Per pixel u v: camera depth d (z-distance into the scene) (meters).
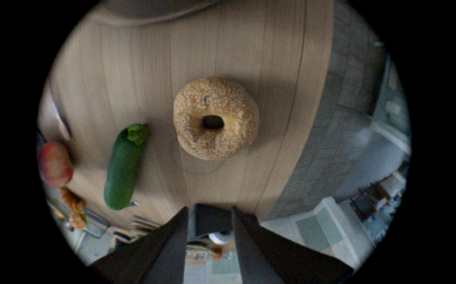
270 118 0.134
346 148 1.382
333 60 0.799
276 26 0.084
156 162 0.160
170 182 0.182
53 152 0.099
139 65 0.097
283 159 0.167
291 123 0.139
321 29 0.080
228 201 0.214
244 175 0.179
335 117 1.115
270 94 0.120
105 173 0.172
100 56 0.082
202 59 0.101
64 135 0.119
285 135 0.147
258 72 0.109
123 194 0.138
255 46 0.096
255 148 0.155
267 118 0.134
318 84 0.113
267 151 0.158
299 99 0.123
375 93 0.927
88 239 0.804
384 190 1.919
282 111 0.130
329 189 1.930
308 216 2.255
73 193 0.231
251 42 0.094
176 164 0.162
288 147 0.157
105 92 0.105
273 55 0.100
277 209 2.052
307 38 0.088
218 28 0.086
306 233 1.905
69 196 0.216
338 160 1.497
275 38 0.091
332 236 1.575
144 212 0.242
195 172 0.171
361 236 1.426
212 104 0.097
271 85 0.115
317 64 0.102
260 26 0.085
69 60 0.071
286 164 0.173
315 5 0.066
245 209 0.235
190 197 0.204
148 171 0.169
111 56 0.086
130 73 0.099
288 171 0.182
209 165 0.165
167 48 0.092
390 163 2.004
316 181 1.703
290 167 0.177
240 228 0.060
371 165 1.768
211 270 1.408
